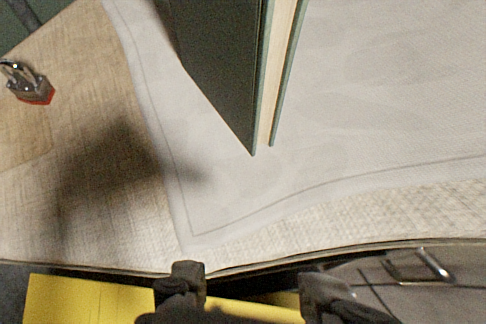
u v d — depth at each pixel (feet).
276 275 2.946
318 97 0.991
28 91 1.326
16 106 1.462
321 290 0.384
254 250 0.922
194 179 1.043
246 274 1.774
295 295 3.255
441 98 0.896
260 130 0.916
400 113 0.907
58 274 2.180
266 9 0.508
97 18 1.463
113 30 1.401
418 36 0.963
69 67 1.425
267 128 0.908
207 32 0.788
